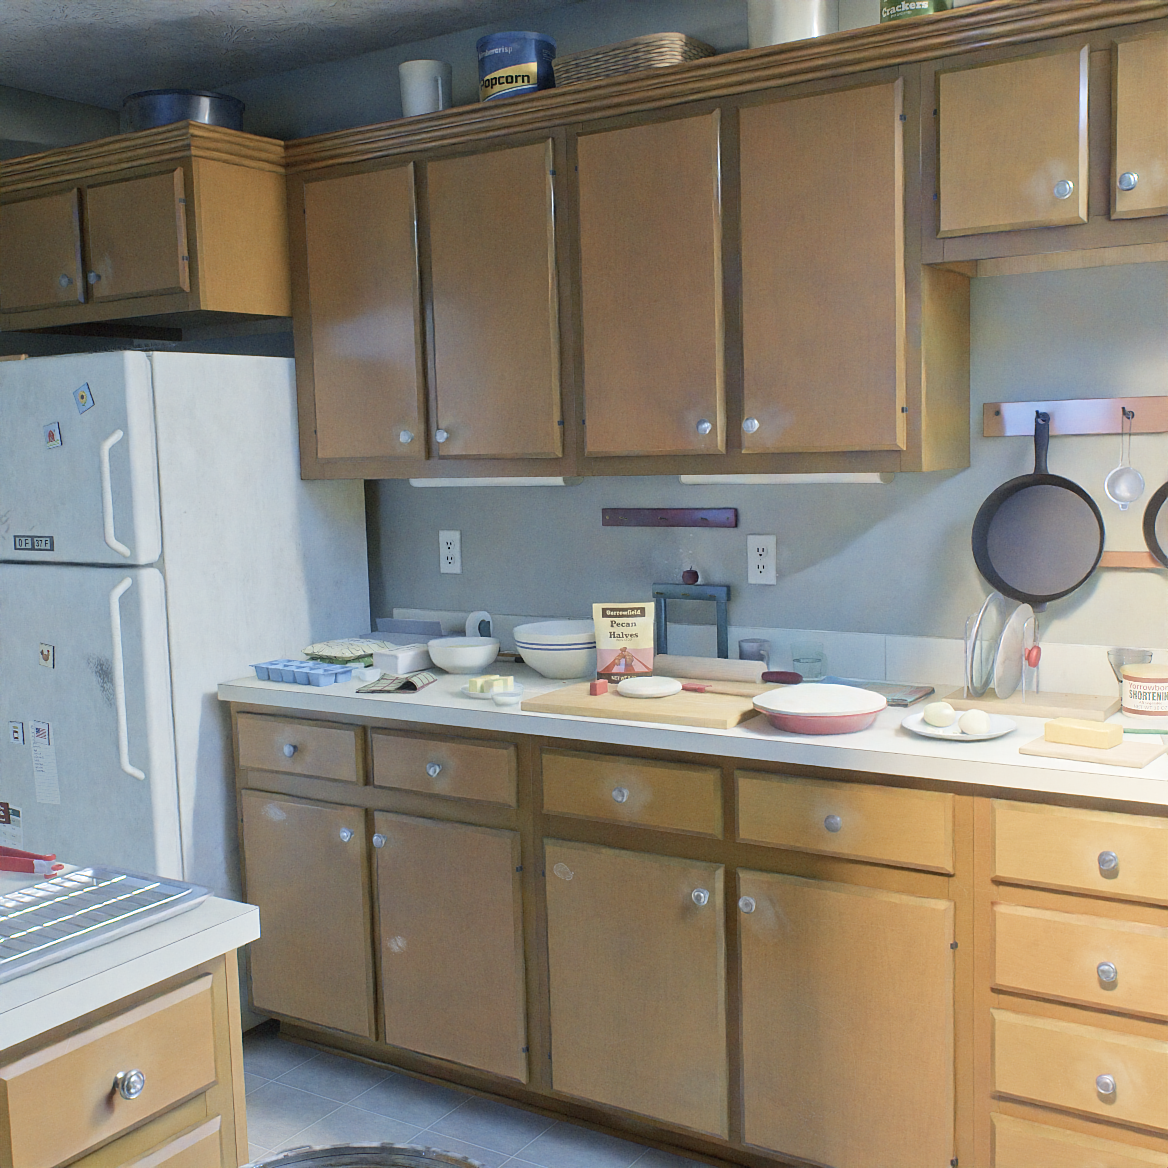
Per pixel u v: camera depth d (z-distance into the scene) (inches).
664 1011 103.23
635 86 109.38
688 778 100.01
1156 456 103.88
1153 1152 85.20
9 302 137.76
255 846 125.60
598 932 105.77
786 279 104.93
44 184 133.76
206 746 126.71
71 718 127.04
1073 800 85.97
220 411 126.92
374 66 140.49
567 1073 108.81
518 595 137.50
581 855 105.89
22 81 147.68
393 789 115.94
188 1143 61.68
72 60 140.38
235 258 127.52
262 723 123.45
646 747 102.62
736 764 98.64
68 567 125.41
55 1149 55.66
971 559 112.34
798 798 95.38
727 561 124.44
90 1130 57.08
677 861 101.46
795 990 97.05
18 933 58.78
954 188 97.35
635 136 110.69
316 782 121.64
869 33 98.72
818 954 95.78
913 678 115.15
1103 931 85.02
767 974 98.13
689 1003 101.95
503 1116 116.37
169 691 123.45
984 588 112.00
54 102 154.30
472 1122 115.50
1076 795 85.83
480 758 110.30
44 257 134.11
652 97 109.63
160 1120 61.20
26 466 126.82
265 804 124.32
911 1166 93.62
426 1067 123.34
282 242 132.51
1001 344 109.26
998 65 94.87
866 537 117.03
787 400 105.90
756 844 97.85
